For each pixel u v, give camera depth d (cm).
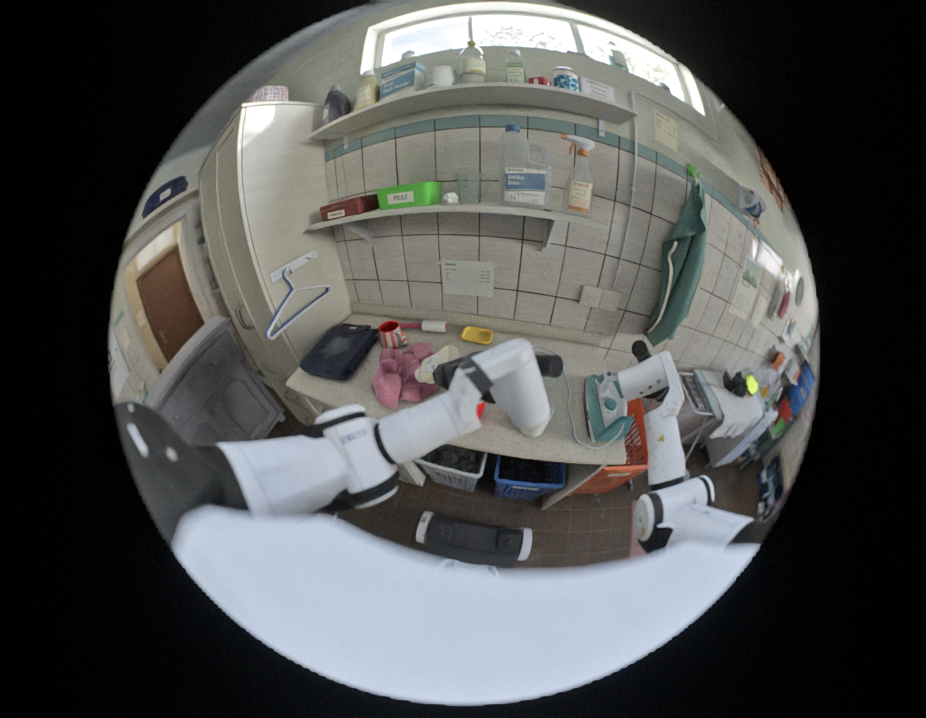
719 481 74.0
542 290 81.6
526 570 76.9
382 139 54.7
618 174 45.8
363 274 96.2
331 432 23.0
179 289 114.7
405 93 35.5
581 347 87.2
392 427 27.0
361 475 22.2
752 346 50.5
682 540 8.7
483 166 57.8
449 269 85.6
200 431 63.6
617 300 73.3
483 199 65.5
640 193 46.6
